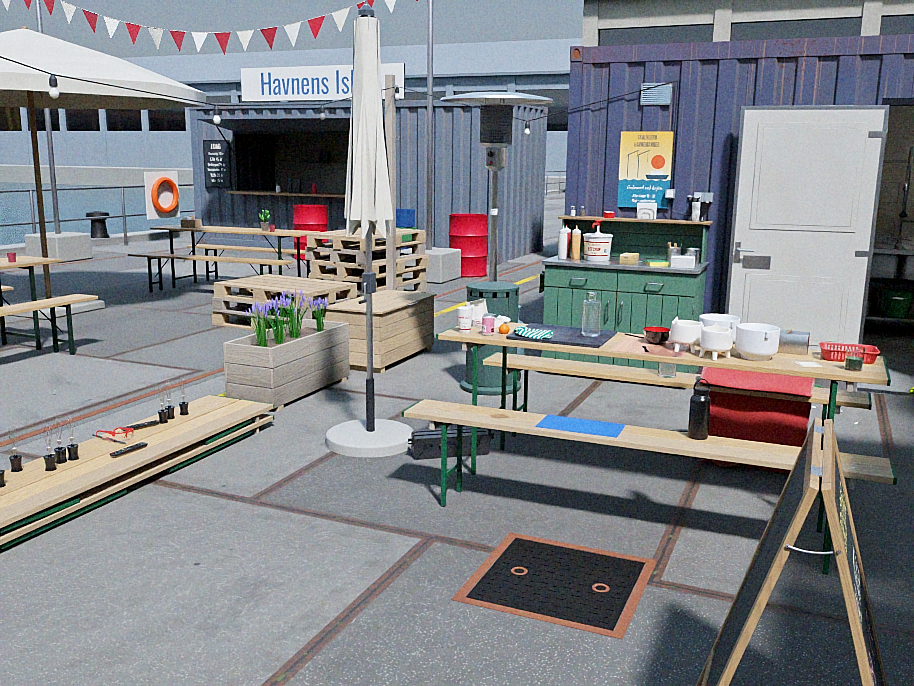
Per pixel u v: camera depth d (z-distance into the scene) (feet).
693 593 11.283
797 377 15.305
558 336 15.005
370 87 15.420
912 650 10.029
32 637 10.068
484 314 15.007
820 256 20.827
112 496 13.968
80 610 10.674
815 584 11.564
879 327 29.567
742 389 15.470
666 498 14.432
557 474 15.464
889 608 10.966
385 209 15.980
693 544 12.720
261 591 11.194
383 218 15.863
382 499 14.240
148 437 15.640
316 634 10.206
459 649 9.933
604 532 13.090
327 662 9.646
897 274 29.311
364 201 15.695
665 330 14.659
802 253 20.941
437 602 10.973
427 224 39.146
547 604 10.951
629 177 22.557
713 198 21.831
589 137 22.806
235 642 10.018
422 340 24.509
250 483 14.859
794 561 12.220
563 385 21.520
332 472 15.423
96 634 10.147
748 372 15.667
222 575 11.605
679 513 13.827
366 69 15.329
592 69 22.436
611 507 14.031
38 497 12.866
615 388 21.301
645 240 22.570
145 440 15.475
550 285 22.009
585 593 11.240
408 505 14.008
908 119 28.304
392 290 25.467
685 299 20.718
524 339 14.630
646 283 21.019
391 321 22.618
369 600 11.002
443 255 38.230
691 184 22.005
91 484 13.462
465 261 40.419
